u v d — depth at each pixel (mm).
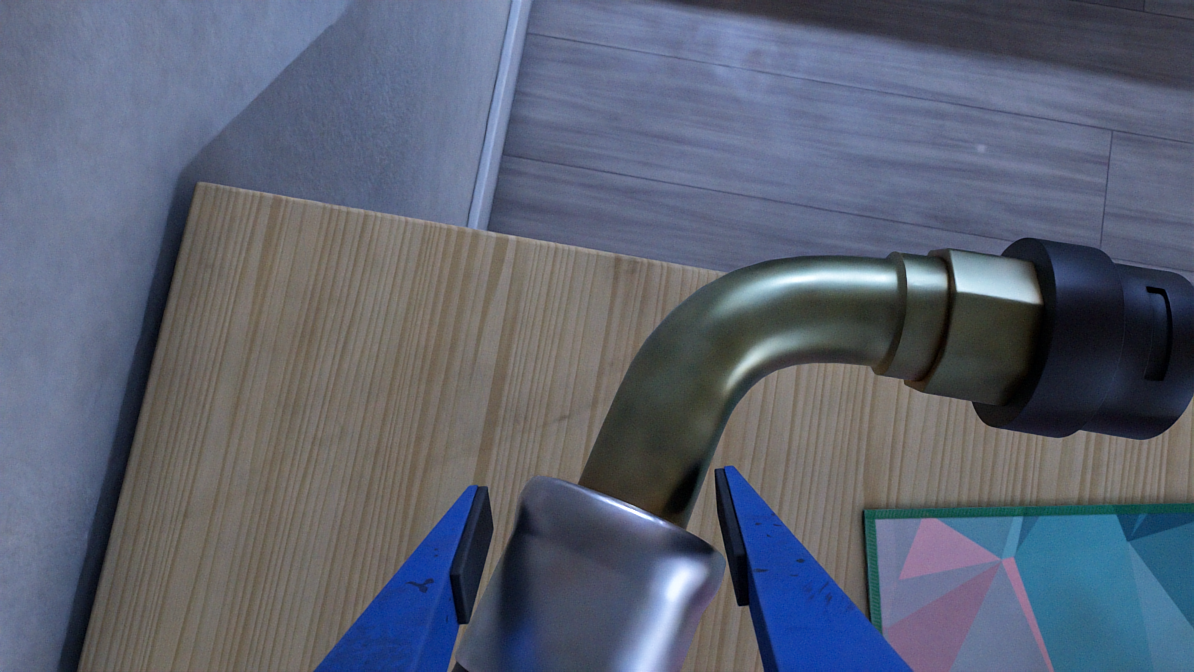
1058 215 1225
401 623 133
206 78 409
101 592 371
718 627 367
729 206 1231
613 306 385
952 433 377
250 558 372
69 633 376
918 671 362
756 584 134
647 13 1269
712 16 1268
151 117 370
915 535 369
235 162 454
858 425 377
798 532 372
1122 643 362
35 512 338
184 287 388
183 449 379
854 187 1233
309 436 379
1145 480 373
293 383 382
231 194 393
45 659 362
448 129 936
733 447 377
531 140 1246
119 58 340
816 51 1259
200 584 371
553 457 377
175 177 397
